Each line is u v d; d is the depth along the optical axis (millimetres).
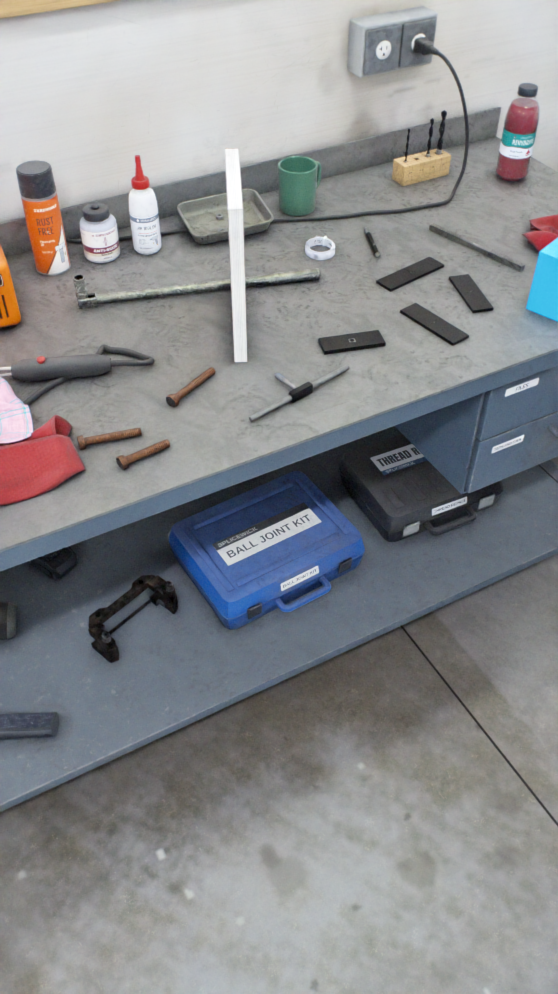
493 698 2024
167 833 1796
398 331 1543
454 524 2099
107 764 1904
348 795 1855
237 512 2045
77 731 1750
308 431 1351
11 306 1507
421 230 1801
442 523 2148
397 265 1702
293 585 1934
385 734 1958
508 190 1930
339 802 1844
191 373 1455
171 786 1869
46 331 1540
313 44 1770
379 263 1707
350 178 1970
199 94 1720
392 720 1983
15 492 1238
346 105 1897
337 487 2247
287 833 1797
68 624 1937
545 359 1516
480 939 1653
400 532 2083
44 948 1639
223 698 1805
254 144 1848
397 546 2104
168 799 1848
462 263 1708
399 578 2033
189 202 1797
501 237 1781
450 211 1860
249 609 1885
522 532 2137
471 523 2158
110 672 1849
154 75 1654
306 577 1944
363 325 1556
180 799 1848
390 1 1792
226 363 1475
